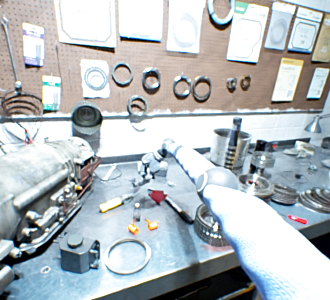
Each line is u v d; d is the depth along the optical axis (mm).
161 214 1236
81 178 1215
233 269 1386
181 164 849
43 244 984
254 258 326
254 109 2089
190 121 1895
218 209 462
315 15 1894
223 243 1038
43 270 860
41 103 1371
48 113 1410
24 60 1249
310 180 1764
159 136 1837
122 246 1006
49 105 1374
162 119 1781
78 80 1399
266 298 295
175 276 927
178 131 1889
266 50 1866
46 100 1351
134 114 1583
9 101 1302
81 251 820
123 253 971
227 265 1061
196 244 1051
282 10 1729
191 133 1957
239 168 1526
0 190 729
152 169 1077
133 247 1006
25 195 825
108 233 1074
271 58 1921
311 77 2214
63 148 1199
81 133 1573
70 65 1348
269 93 2080
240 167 1533
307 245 308
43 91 1318
